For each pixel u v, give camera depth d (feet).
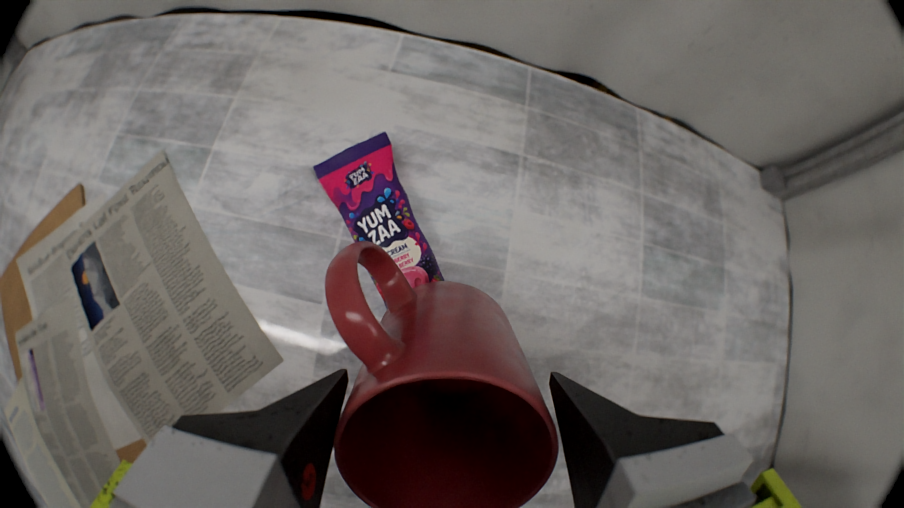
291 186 0.811
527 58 1.017
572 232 0.934
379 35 0.954
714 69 0.834
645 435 0.256
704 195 1.083
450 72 0.969
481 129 0.945
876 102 0.534
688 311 0.966
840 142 0.850
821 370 0.862
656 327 0.930
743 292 1.040
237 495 0.176
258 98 0.838
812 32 0.527
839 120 0.735
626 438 0.256
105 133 0.713
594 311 0.899
